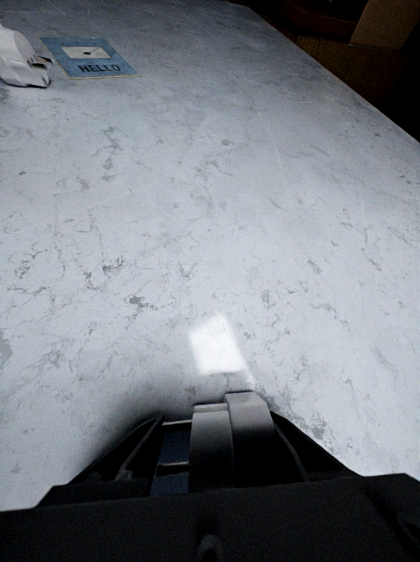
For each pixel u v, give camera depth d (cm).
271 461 6.9
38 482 8.1
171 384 10.6
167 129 21.0
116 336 11.1
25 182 14.6
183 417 10.1
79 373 10.1
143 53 28.1
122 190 16.0
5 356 9.8
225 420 7.8
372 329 14.6
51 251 12.6
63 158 16.3
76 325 11.0
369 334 14.4
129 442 7.2
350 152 26.7
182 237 15.1
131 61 26.3
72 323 11.0
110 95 21.8
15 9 26.6
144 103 22.4
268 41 42.5
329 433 11.0
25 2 28.2
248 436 7.1
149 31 32.2
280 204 19.0
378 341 14.3
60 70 22.1
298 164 22.9
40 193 14.4
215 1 49.2
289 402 11.3
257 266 15.2
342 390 12.2
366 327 14.6
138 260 13.5
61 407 9.3
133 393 10.1
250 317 13.2
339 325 14.3
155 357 11.0
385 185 24.5
